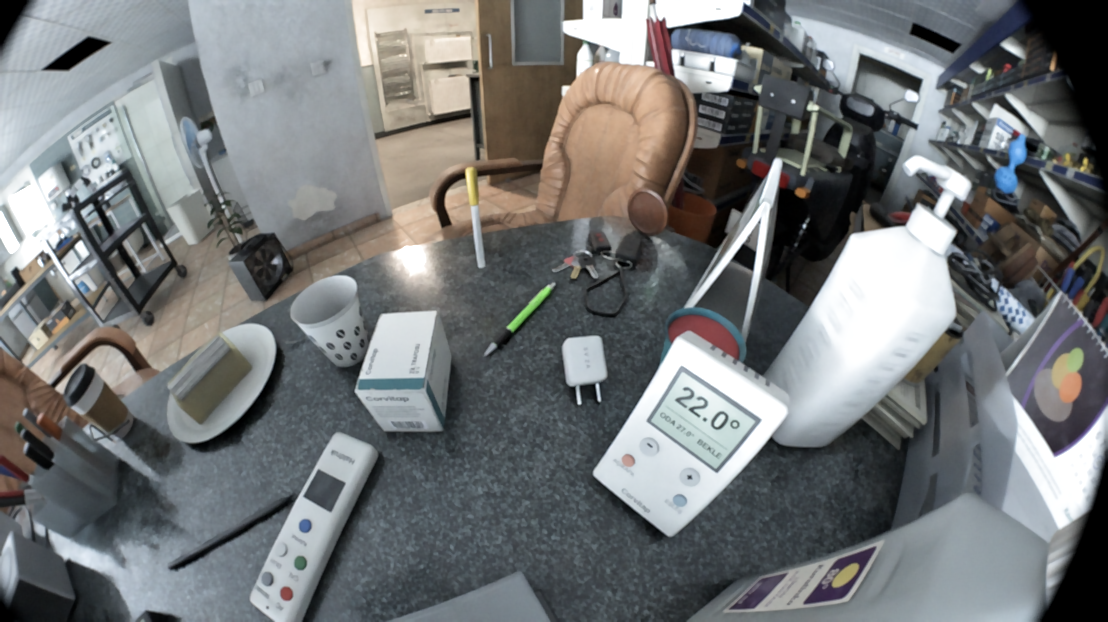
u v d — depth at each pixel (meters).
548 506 0.228
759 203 0.231
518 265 0.453
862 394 0.175
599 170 0.897
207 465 0.227
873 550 0.068
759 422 0.149
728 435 0.162
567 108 0.940
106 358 1.213
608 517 0.220
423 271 0.449
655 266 0.449
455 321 0.375
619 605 0.171
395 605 0.169
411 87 4.198
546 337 0.355
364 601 0.168
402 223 2.135
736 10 0.631
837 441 0.237
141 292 1.450
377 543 0.202
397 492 0.234
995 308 0.225
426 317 0.285
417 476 0.245
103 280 2.112
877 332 0.142
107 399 0.200
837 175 0.889
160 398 0.276
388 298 0.409
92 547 0.110
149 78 1.639
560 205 1.097
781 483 0.220
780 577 0.119
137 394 0.275
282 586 0.152
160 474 0.205
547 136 2.583
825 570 0.088
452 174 1.022
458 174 1.031
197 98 2.352
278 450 0.251
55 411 0.343
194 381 0.241
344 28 1.260
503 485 0.241
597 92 0.812
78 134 1.198
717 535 0.199
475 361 0.333
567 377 0.298
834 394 0.184
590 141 0.909
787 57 1.204
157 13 0.848
